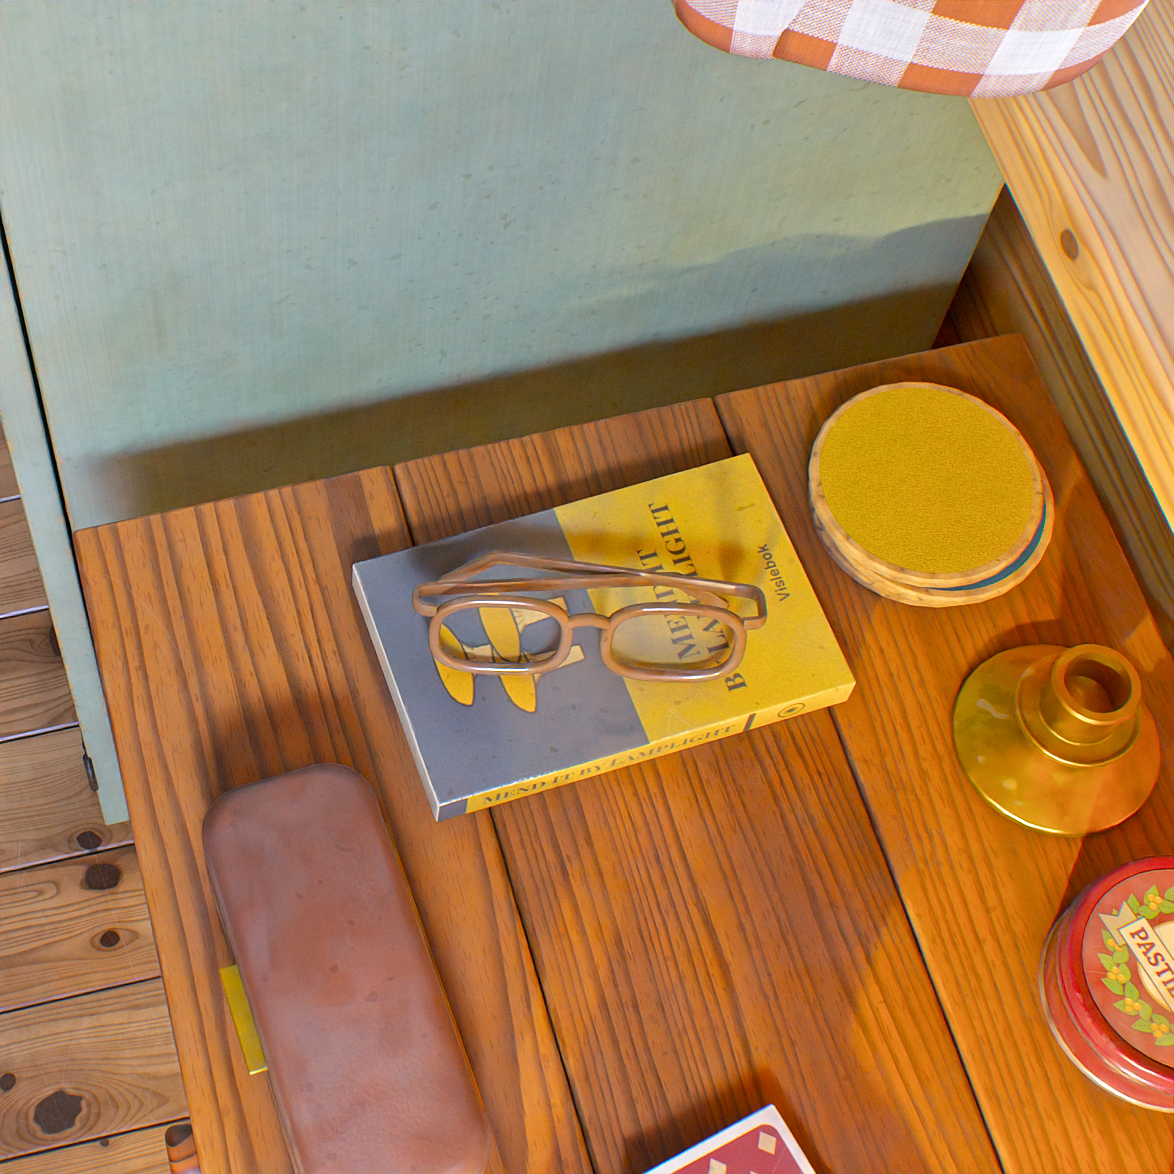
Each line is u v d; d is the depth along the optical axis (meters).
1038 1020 0.795
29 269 0.860
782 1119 0.762
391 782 0.846
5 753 1.505
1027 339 1.013
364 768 0.849
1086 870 0.821
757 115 0.878
